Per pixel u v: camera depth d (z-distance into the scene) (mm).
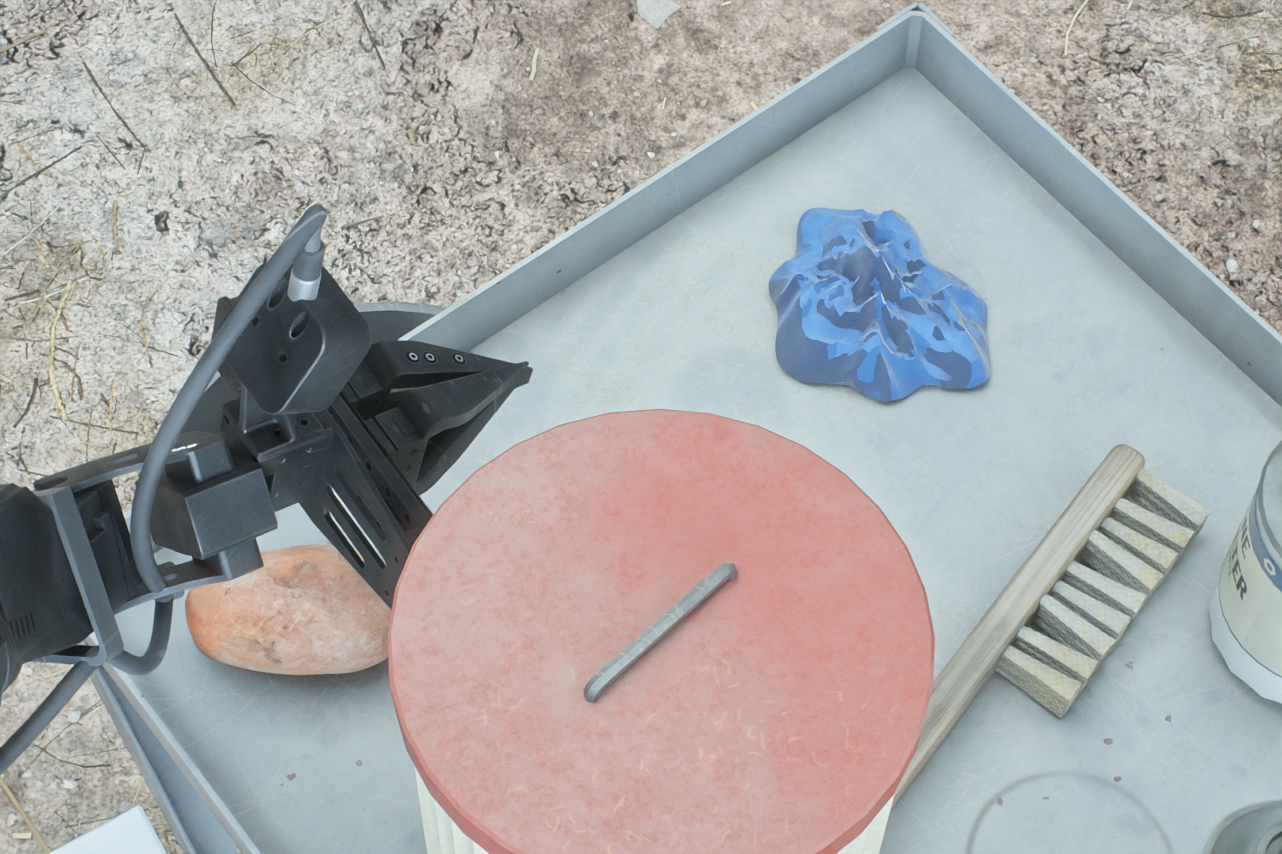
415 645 865
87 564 907
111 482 948
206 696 1181
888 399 1251
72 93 2375
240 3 2427
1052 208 1314
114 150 2341
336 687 1182
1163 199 2298
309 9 2423
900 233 1281
